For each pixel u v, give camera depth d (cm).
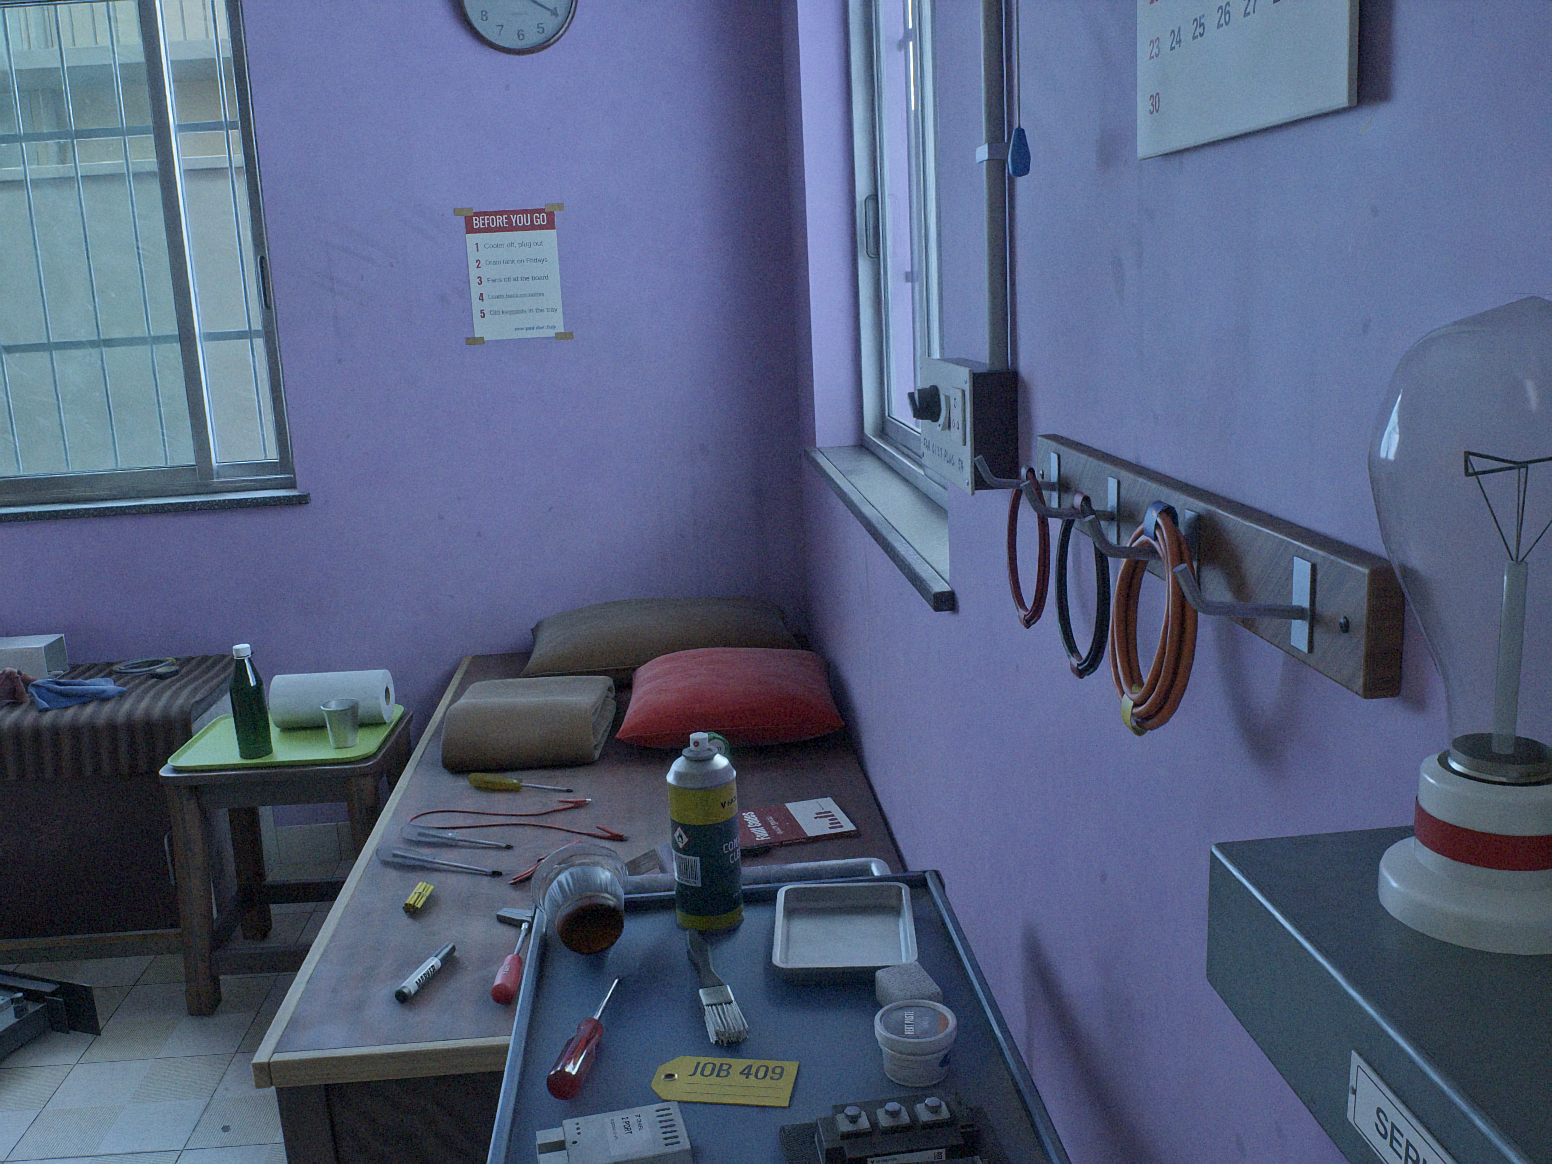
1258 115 66.8
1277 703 72.3
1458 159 52.3
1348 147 60.7
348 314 317.4
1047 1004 125.4
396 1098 162.9
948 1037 102.1
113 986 284.0
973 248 135.8
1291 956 37.7
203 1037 262.5
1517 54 48.0
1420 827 37.7
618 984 120.5
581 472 329.7
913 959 117.9
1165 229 83.8
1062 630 96.4
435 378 322.1
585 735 251.3
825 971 117.4
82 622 327.6
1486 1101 29.2
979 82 128.5
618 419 327.7
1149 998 96.2
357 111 308.0
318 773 259.3
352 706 267.3
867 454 279.6
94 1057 256.5
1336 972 35.1
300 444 322.8
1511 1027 31.9
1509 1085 29.7
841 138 282.3
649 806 232.0
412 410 323.3
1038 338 114.4
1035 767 124.7
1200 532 76.9
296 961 269.1
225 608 329.7
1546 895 35.6
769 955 124.4
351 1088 162.2
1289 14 62.7
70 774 283.9
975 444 122.9
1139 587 82.1
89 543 323.7
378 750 267.7
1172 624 73.6
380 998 171.7
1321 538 64.6
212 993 269.2
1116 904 102.7
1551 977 34.0
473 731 252.5
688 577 337.3
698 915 128.4
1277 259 68.7
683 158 316.0
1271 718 73.1
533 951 124.3
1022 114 114.4
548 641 300.5
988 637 140.6
